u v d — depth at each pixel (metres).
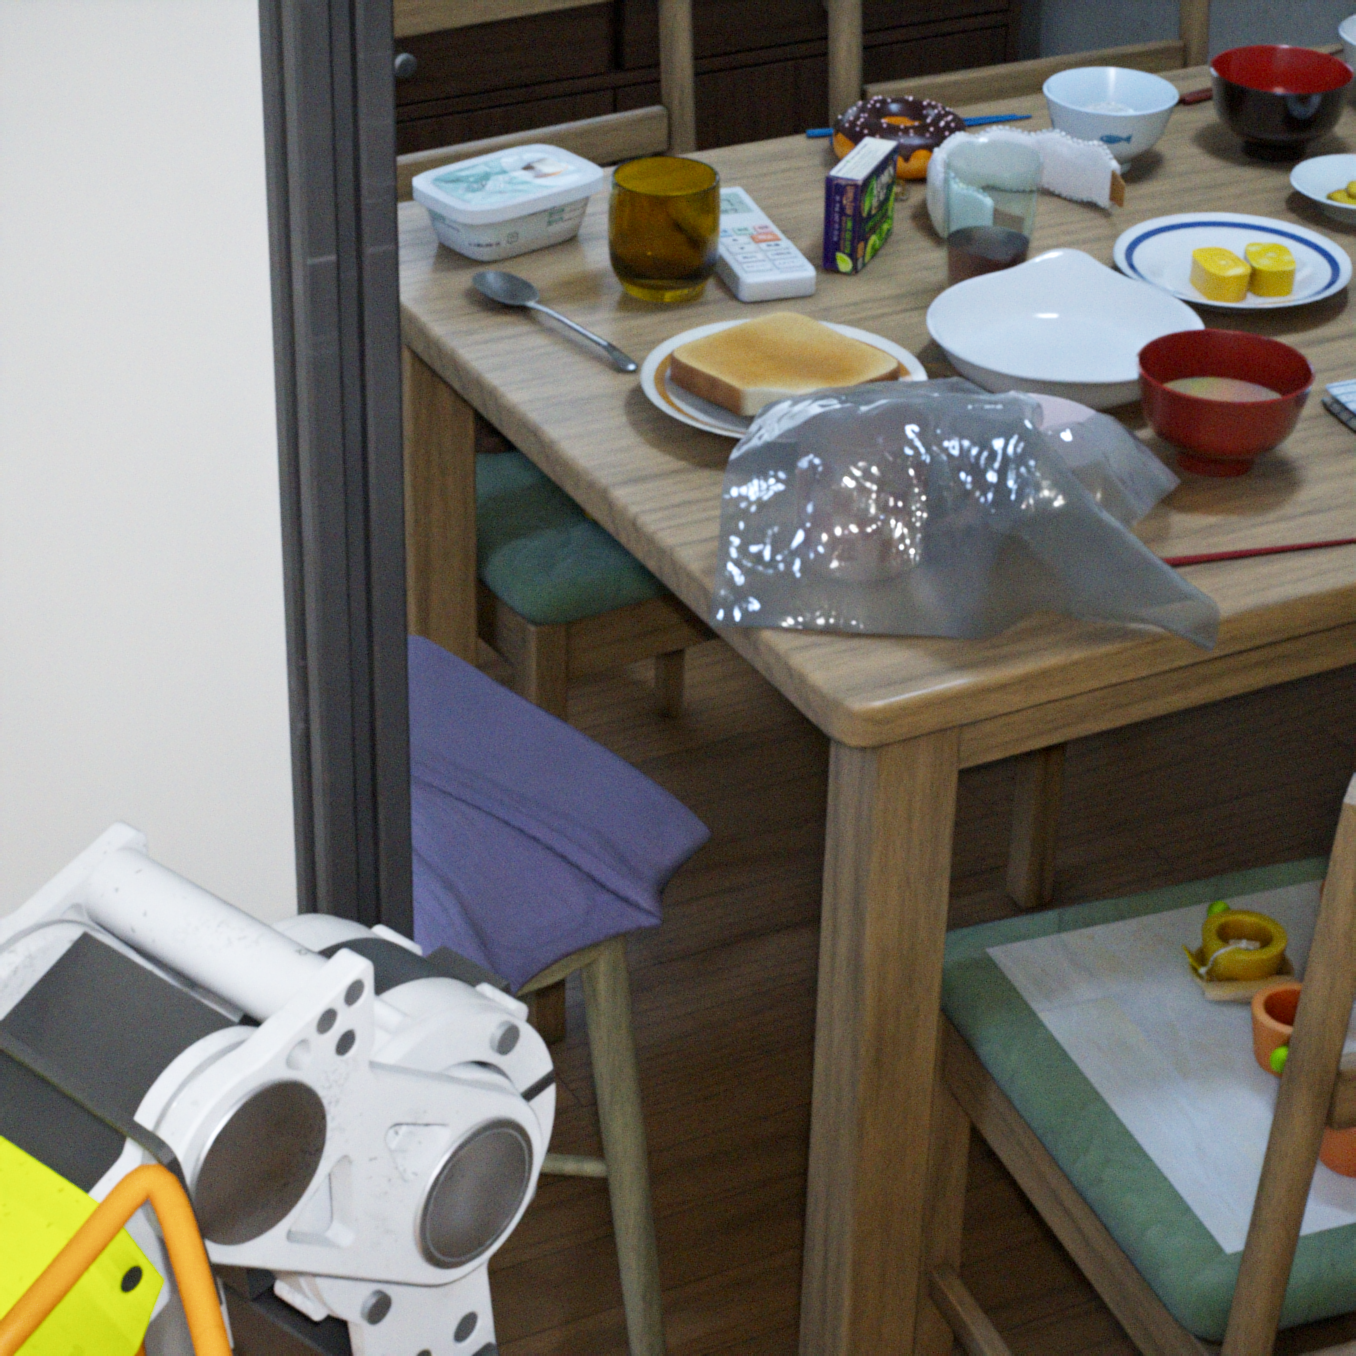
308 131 0.927
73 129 0.926
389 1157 0.700
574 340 2.272
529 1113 0.734
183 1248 0.626
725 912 2.917
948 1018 2.099
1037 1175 2.026
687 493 2.074
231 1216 0.664
